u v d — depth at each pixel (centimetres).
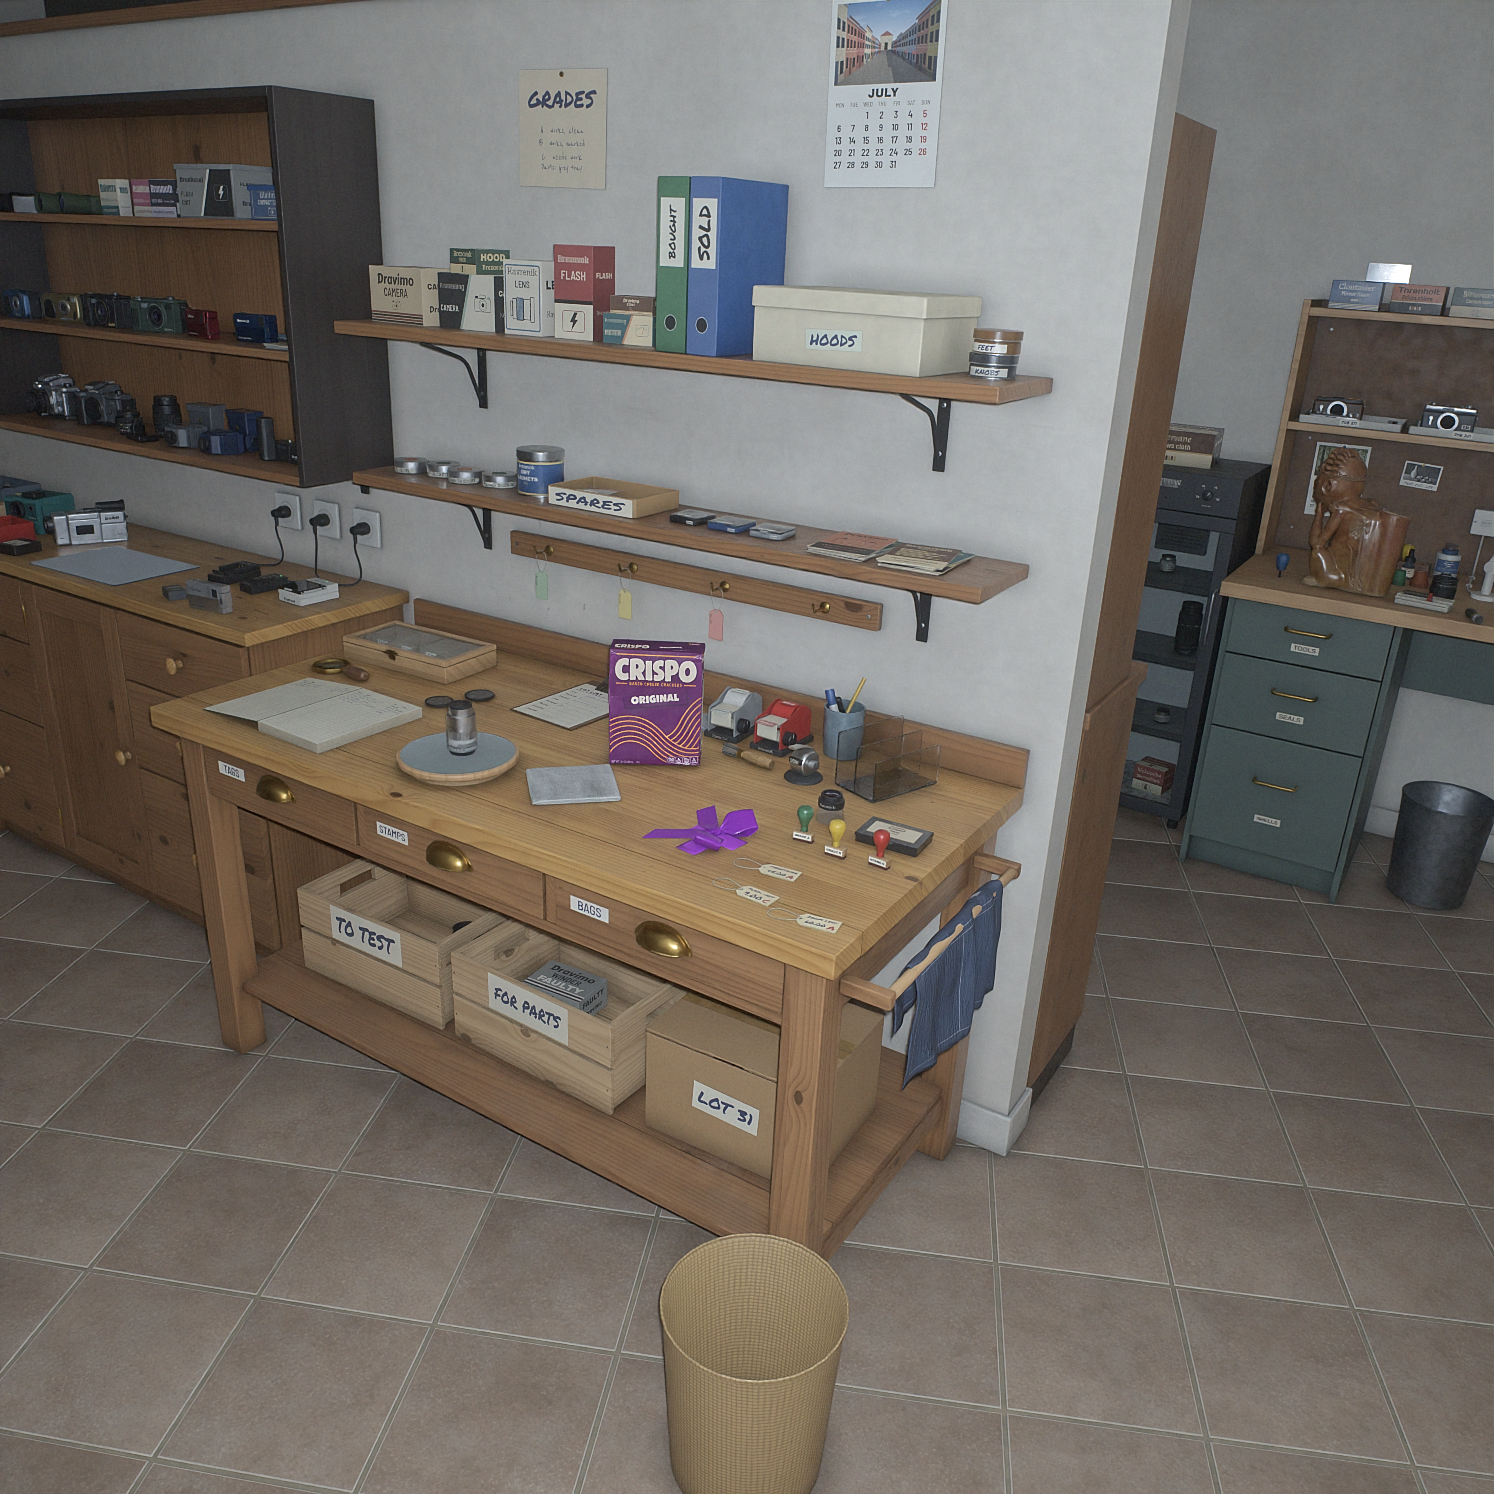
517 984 228.4
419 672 256.2
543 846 188.3
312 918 257.6
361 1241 215.5
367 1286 206.3
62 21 294.2
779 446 224.7
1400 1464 183.1
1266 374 370.8
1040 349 194.4
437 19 237.1
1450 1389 195.8
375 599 280.7
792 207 209.6
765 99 206.4
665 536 218.4
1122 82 176.7
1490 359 337.7
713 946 179.6
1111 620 219.6
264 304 285.0
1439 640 362.3
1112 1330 204.6
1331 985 307.4
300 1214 220.7
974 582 192.5
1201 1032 286.2
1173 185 190.7
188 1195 223.6
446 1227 219.6
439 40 238.3
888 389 185.6
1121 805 392.0
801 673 236.8
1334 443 364.9
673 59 213.2
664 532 218.2
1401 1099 265.6
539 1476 175.8
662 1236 220.1
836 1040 178.5
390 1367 191.7
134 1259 209.0
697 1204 204.3
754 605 237.9
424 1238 216.9
